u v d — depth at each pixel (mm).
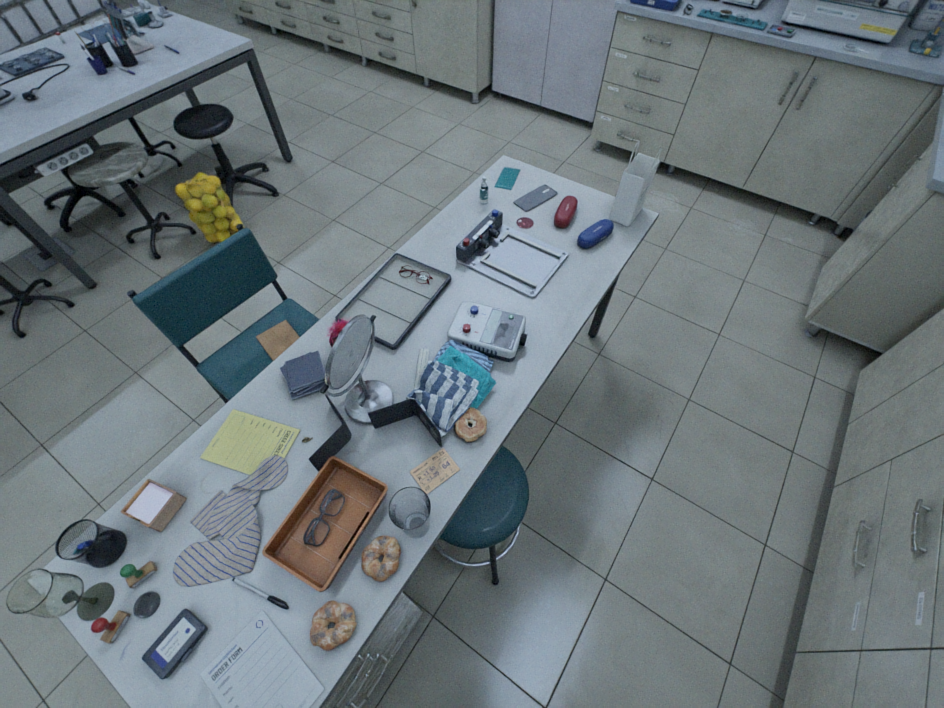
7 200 2045
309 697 880
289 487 1118
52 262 2639
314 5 3859
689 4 2452
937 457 1316
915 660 1042
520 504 1328
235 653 922
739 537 1750
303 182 3071
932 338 1657
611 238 1628
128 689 891
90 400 2116
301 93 3773
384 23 3579
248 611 966
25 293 2347
